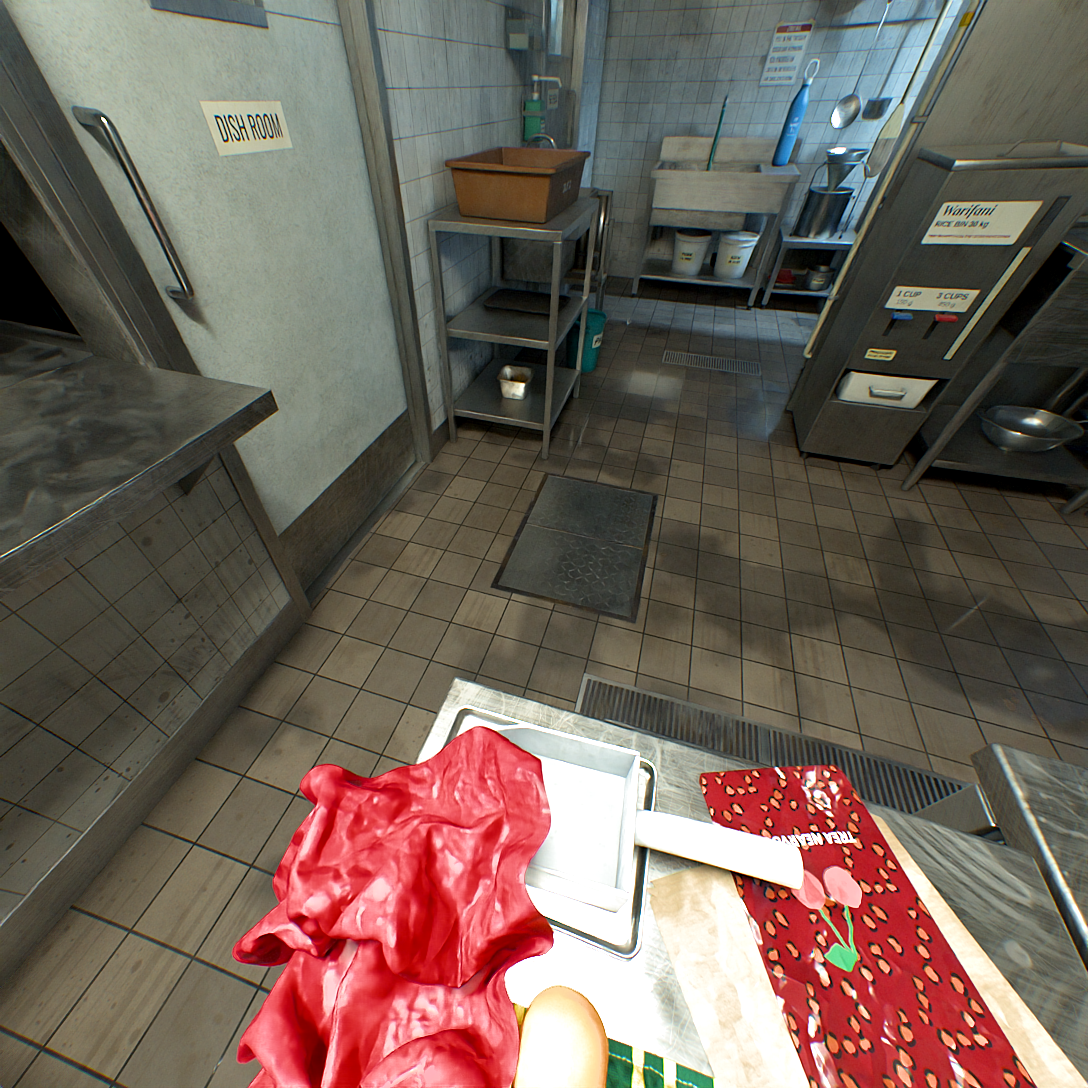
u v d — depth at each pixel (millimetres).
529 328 1959
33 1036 893
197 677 1168
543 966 334
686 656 1454
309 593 1606
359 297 1526
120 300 805
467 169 1603
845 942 346
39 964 957
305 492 1487
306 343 1349
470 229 1648
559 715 464
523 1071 265
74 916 1003
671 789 417
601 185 3934
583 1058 263
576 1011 278
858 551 1796
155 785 1125
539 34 2298
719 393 2706
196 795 1156
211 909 1004
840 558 1768
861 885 370
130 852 1077
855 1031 317
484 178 1606
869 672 1425
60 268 791
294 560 1508
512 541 1801
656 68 3432
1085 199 1484
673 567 1722
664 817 349
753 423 2469
